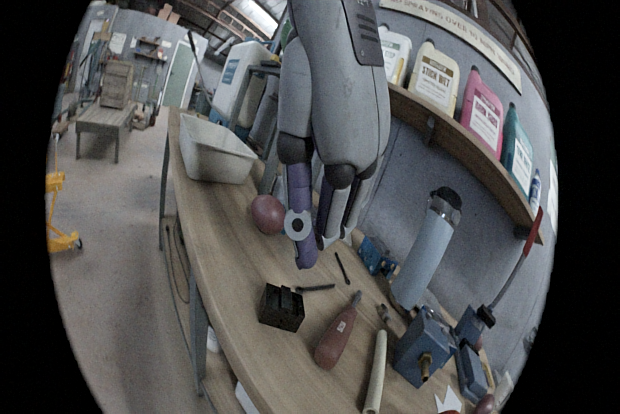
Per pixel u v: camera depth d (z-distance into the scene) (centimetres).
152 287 73.3
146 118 222.7
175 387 41.8
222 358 55.4
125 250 70.8
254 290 20.3
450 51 41.2
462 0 61.9
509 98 20.0
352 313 22.0
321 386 13.2
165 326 63.1
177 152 37.3
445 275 45.7
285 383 12.3
